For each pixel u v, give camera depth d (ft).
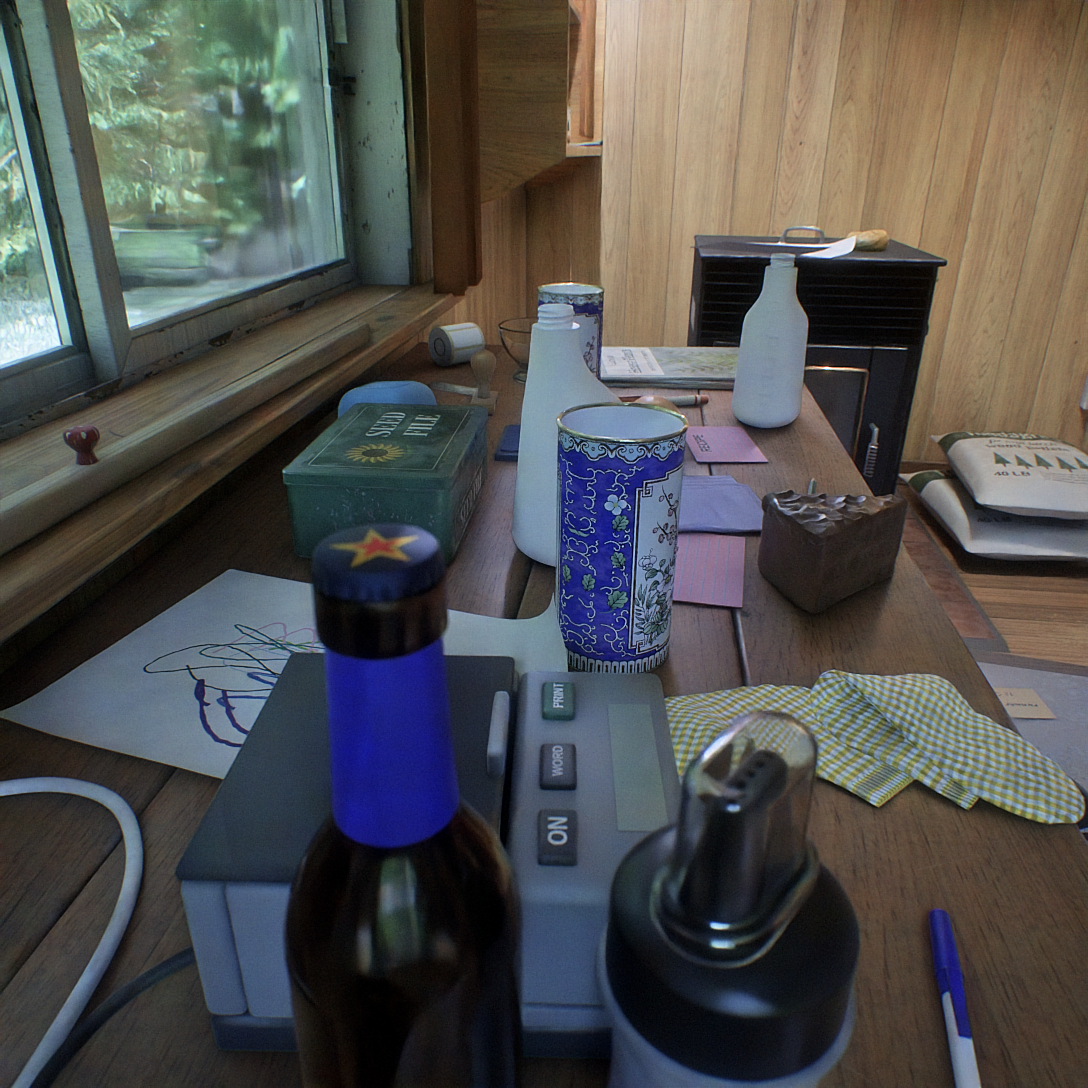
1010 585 7.466
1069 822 1.386
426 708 0.591
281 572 2.184
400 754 0.591
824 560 1.942
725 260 6.754
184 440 2.218
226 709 1.646
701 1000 0.584
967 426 9.502
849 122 8.425
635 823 0.988
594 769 1.076
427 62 4.220
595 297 3.153
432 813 0.623
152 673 1.756
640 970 0.612
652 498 1.605
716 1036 0.589
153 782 1.459
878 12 8.023
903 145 8.449
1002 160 8.398
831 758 1.514
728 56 8.318
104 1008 1.015
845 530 1.954
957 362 9.234
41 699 1.669
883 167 8.550
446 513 2.166
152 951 1.153
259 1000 0.971
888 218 8.735
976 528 7.761
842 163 8.580
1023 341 9.066
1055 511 7.451
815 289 6.922
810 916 0.625
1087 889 1.266
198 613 1.984
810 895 0.642
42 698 1.672
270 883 0.905
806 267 6.876
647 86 8.508
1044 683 3.412
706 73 8.400
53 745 1.546
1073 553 7.540
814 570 1.964
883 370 6.965
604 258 9.236
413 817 0.614
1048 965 1.146
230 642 1.869
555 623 1.812
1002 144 8.342
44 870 1.279
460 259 4.680
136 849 1.289
